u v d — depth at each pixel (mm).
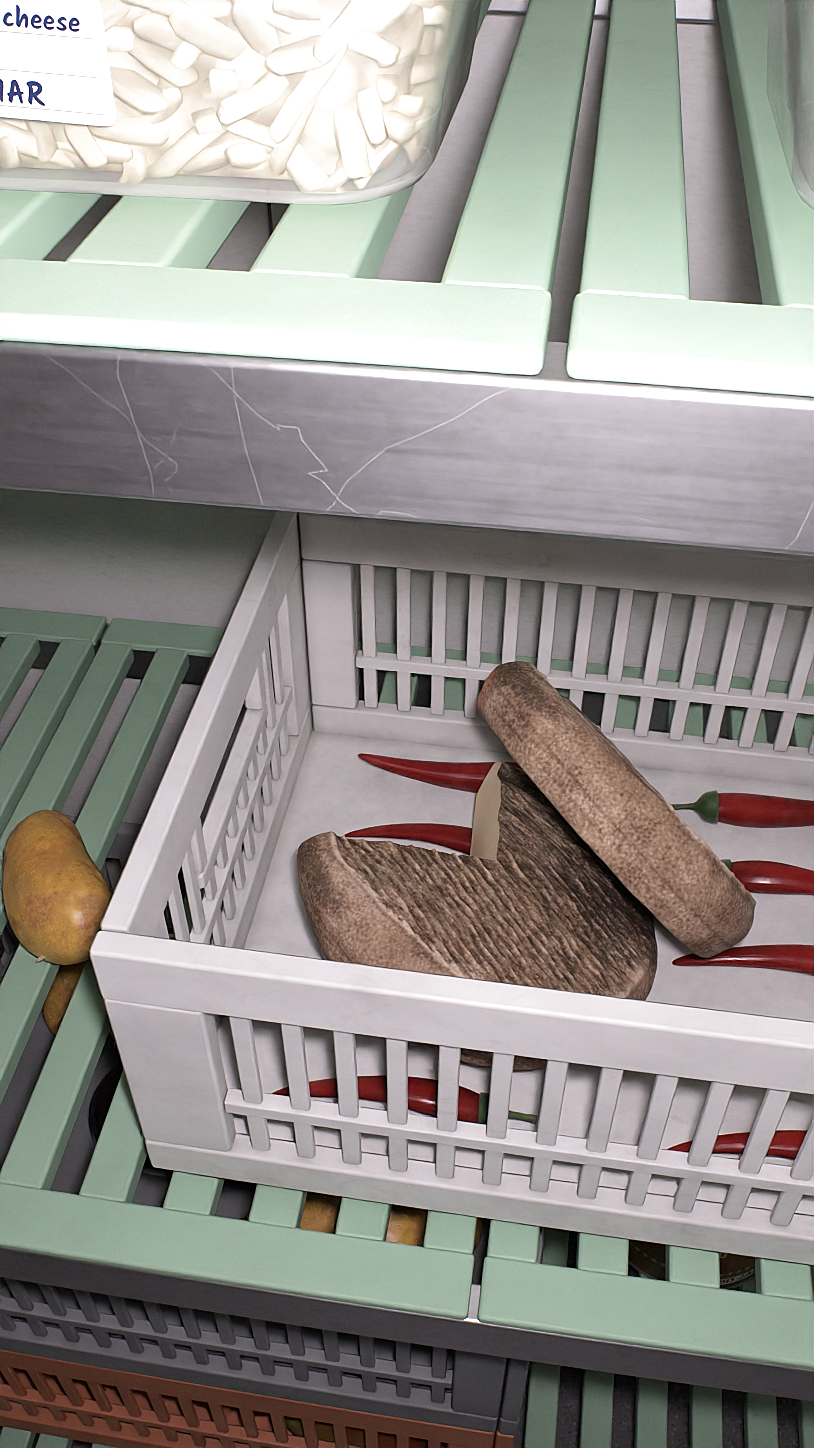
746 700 691
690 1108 572
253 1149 535
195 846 538
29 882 623
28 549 858
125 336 234
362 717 744
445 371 230
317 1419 745
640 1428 874
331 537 659
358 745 749
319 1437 819
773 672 834
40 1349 737
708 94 601
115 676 818
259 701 626
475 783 710
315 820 704
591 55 597
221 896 590
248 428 243
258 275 247
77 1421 845
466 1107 554
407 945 525
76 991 635
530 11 406
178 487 255
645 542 633
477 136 631
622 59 364
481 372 230
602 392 227
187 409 242
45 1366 758
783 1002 614
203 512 815
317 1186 539
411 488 247
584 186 640
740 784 725
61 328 234
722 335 228
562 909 586
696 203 637
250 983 441
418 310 235
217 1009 456
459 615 841
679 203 278
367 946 525
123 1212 548
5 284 245
